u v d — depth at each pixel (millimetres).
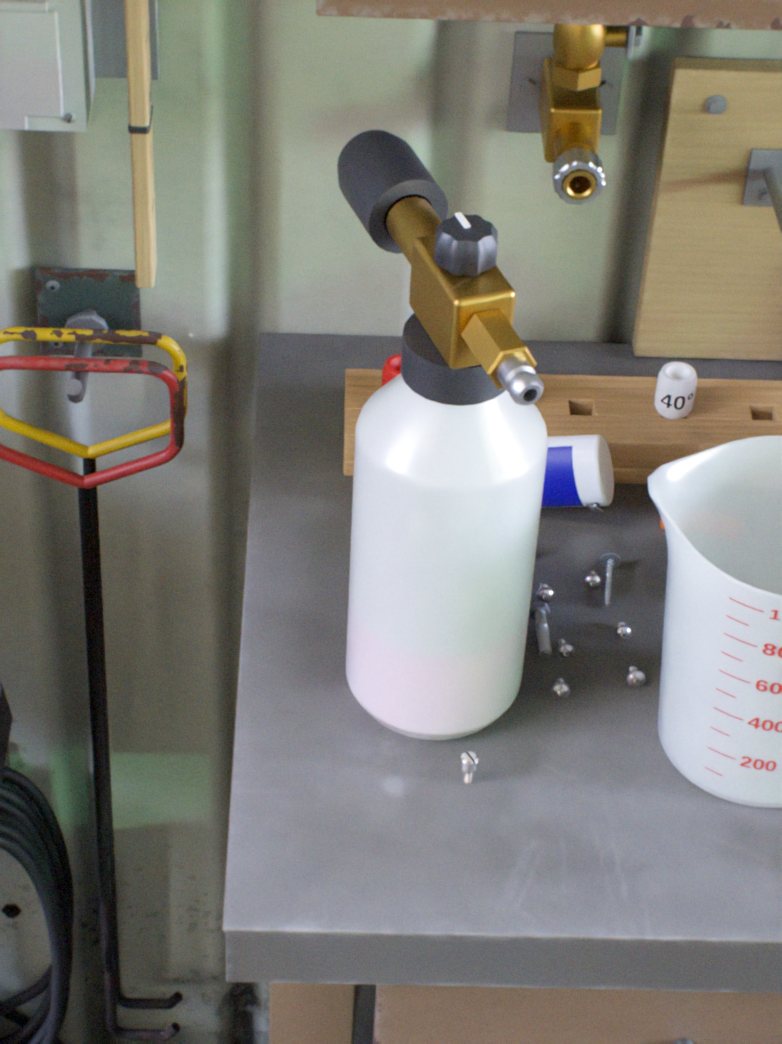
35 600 1447
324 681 1084
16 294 1293
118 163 1235
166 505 1395
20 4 1110
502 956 980
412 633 1007
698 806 1032
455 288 912
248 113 1228
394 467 956
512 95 1204
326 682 1084
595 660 1104
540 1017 1042
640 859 1005
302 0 1171
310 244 1270
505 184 1245
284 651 1099
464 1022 1044
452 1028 1047
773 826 1024
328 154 1232
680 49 1203
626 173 1246
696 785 1042
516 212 1257
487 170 1239
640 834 1017
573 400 1219
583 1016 1042
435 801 1027
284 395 1260
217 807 1578
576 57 1135
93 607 1356
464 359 925
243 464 1390
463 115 1229
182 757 1543
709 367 1298
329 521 1177
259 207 1264
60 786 1567
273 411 1248
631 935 972
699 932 974
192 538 1413
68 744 1549
